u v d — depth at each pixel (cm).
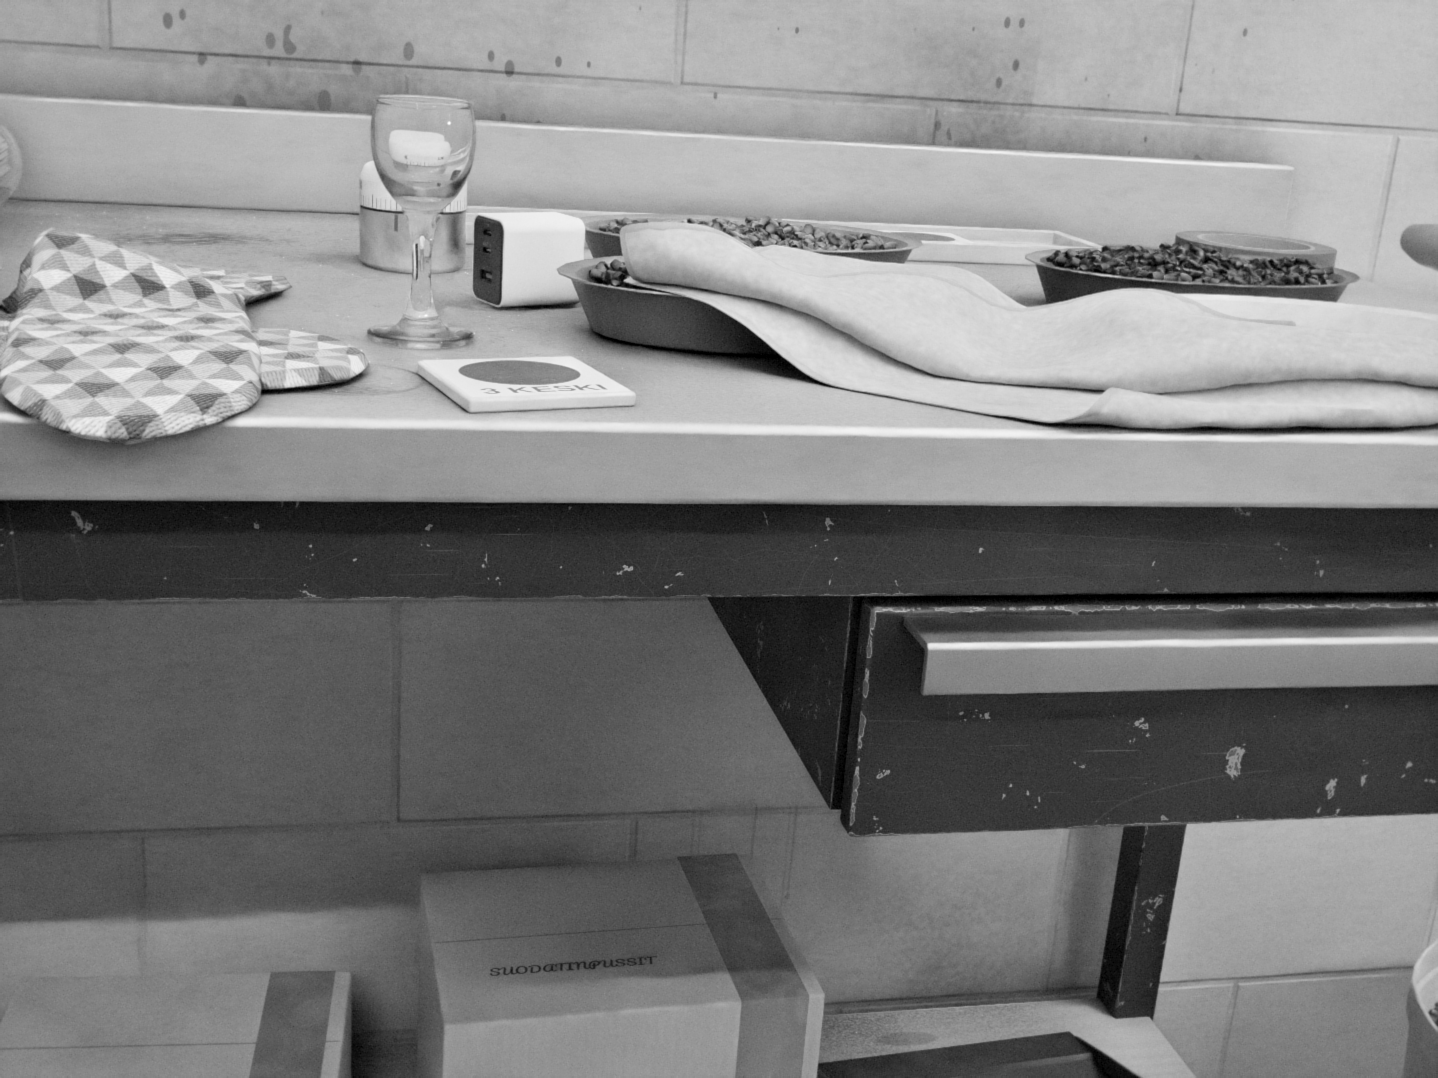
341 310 83.9
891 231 122.7
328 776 134.1
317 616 129.8
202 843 133.7
